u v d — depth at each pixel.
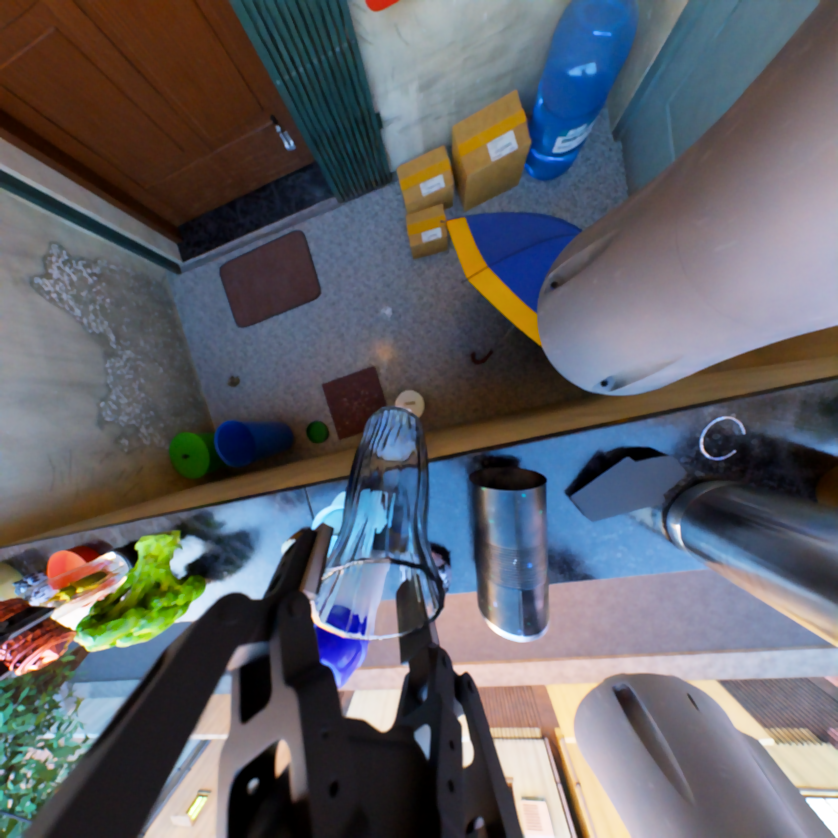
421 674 0.104
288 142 1.056
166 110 0.890
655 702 0.323
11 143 0.830
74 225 1.036
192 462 1.151
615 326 0.220
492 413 1.203
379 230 1.170
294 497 0.405
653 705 0.321
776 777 0.302
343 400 1.300
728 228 0.130
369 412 1.287
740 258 0.132
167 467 1.183
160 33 0.734
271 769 0.061
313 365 1.312
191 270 1.348
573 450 0.328
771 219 0.118
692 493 0.301
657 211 0.167
